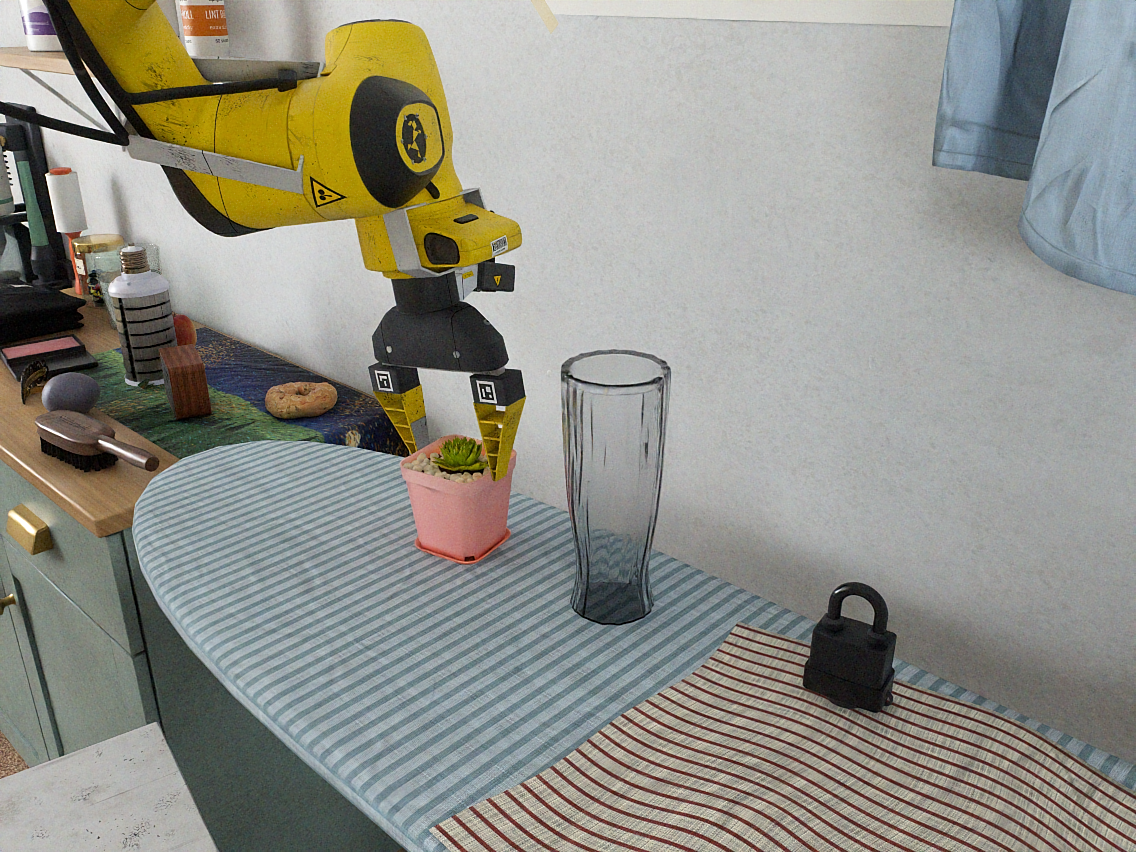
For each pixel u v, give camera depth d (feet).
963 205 2.508
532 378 3.836
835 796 2.020
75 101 5.973
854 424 2.910
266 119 2.160
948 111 2.154
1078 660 2.648
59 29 1.751
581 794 2.025
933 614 2.913
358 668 2.411
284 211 2.252
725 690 2.323
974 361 2.606
